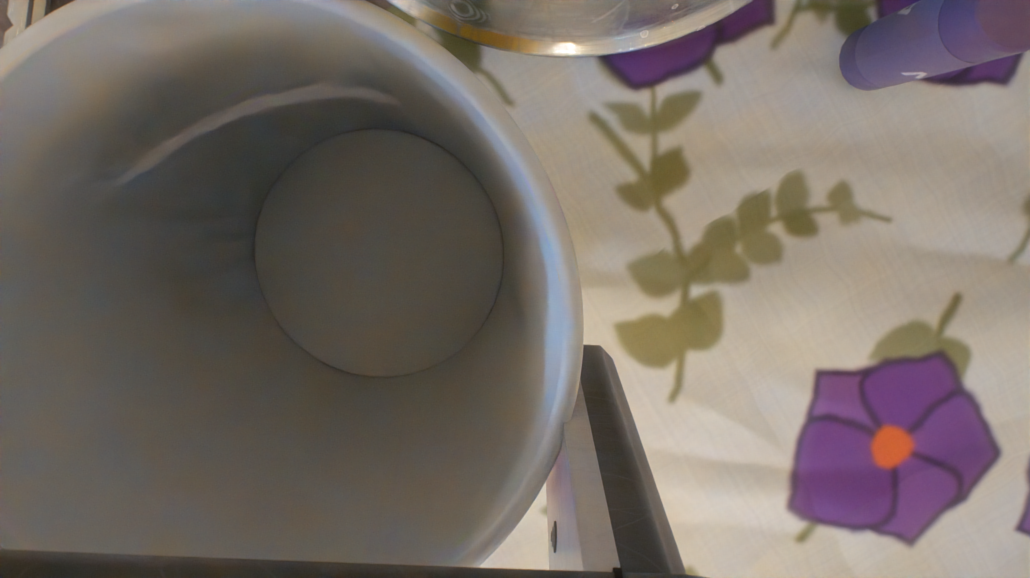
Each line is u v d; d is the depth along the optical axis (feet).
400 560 0.301
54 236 0.324
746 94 0.543
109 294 0.370
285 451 0.417
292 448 0.423
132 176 0.361
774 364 0.573
